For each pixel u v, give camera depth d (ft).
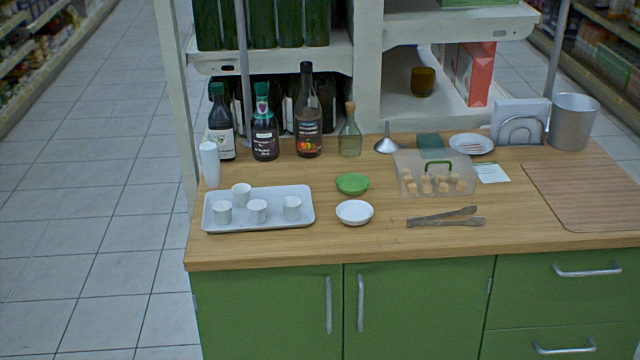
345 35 5.779
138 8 20.828
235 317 4.551
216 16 5.281
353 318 4.637
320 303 4.532
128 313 7.867
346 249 4.218
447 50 6.699
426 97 6.317
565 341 4.928
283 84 5.999
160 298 8.102
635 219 4.436
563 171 5.051
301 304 4.525
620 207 4.574
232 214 4.599
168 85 5.342
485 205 4.660
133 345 7.383
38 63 14.562
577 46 14.559
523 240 4.267
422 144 5.328
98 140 12.191
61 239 9.302
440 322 4.721
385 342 4.799
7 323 7.755
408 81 6.709
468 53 5.945
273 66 5.541
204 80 14.909
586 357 5.049
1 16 12.756
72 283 8.404
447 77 6.789
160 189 10.513
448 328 4.762
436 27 5.446
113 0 20.613
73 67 15.887
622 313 4.798
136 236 9.330
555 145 5.415
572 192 4.768
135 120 12.978
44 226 9.613
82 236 9.359
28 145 12.060
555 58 5.346
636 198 4.676
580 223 4.406
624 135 11.921
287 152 5.468
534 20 5.456
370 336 4.753
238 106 6.017
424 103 6.185
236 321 4.574
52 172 11.103
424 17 5.455
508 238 4.291
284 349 4.767
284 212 4.497
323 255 4.204
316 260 4.224
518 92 13.873
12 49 13.456
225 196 4.801
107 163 11.357
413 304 4.600
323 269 4.358
